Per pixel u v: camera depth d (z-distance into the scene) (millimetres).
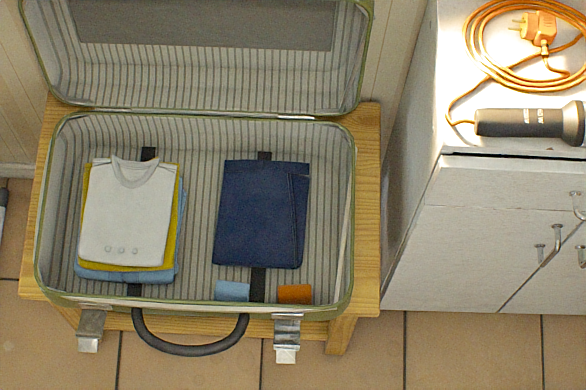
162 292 1472
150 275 1454
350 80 1386
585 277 1598
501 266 1549
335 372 1884
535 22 1177
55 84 1453
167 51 1456
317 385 1873
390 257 1652
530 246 1444
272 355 1895
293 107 1485
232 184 1524
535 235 1393
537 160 1166
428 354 1902
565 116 1112
